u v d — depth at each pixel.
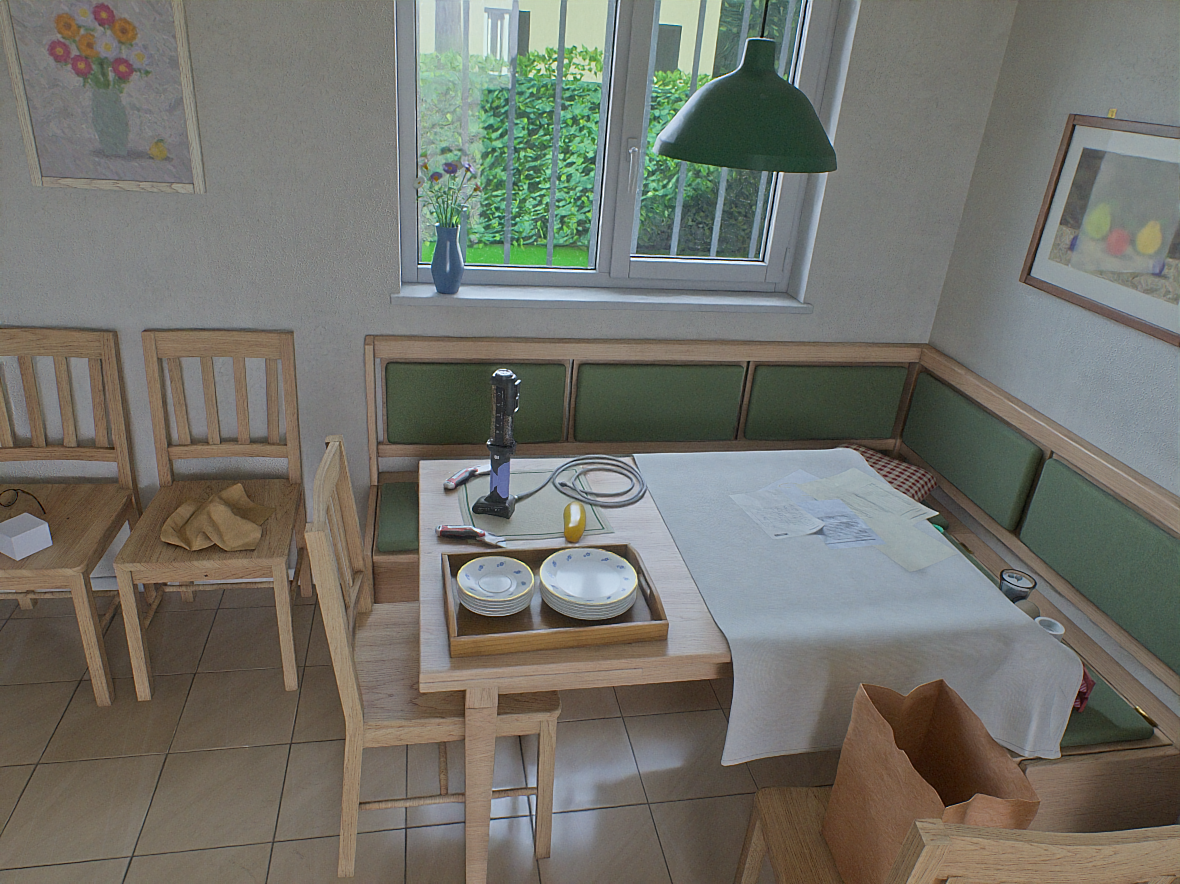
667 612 1.620
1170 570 1.873
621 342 2.627
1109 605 2.041
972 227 2.652
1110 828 1.905
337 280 2.424
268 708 2.309
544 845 1.932
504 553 1.701
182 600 2.692
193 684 2.370
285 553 2.207
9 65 2.027
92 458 2.410
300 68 2.171
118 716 2.241
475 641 1.446
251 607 2.704
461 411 2.592
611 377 2.637
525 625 1.536
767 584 1.729
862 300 2.771
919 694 1.409
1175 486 1.946
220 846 1.915
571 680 1.481
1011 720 1.645
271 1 2.095
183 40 2.072
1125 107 2.073
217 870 1.860
